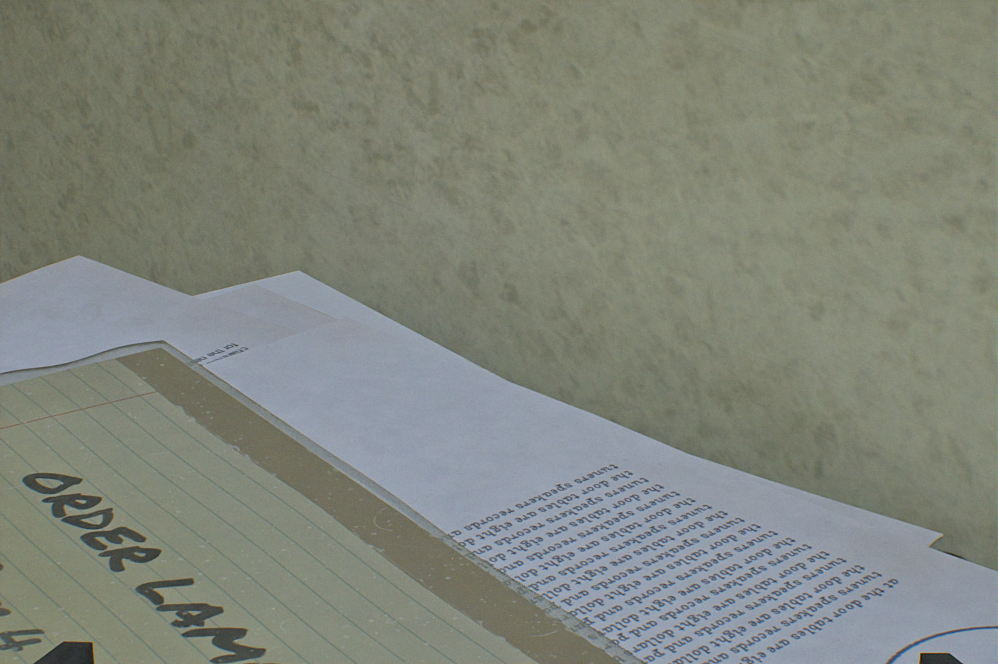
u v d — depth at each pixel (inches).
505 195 25.96
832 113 22.05
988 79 20.54
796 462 23.48
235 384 24.37
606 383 25.40
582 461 22.71
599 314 25.23
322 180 28.51
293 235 29.24
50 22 32.62
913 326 21.89
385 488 22.12
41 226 34.12
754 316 23.46
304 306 26.62
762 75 22.62
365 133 27.64
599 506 21.85
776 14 22.29
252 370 24.71
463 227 26.65
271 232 29.60
